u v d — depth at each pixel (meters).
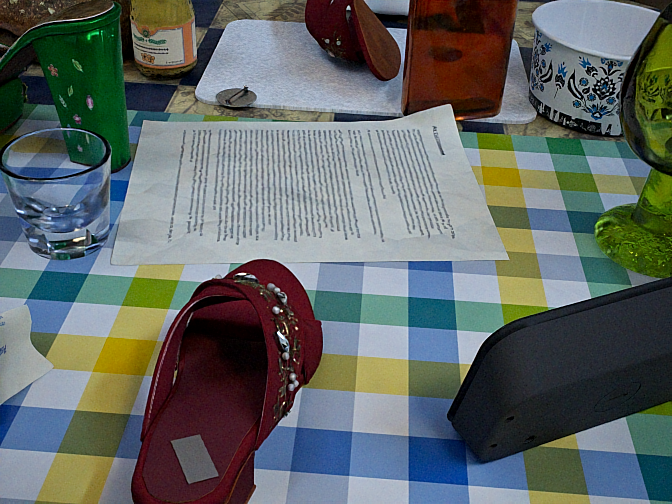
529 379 0.397
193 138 0.733
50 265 0.578
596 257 0.610
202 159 0.704
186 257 0.590
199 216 0.633
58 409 0.470
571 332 0.405
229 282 0.464
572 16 0.834
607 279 0.588
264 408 0.417
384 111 0.785
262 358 0.497
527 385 0.397
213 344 0.506
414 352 0.519
